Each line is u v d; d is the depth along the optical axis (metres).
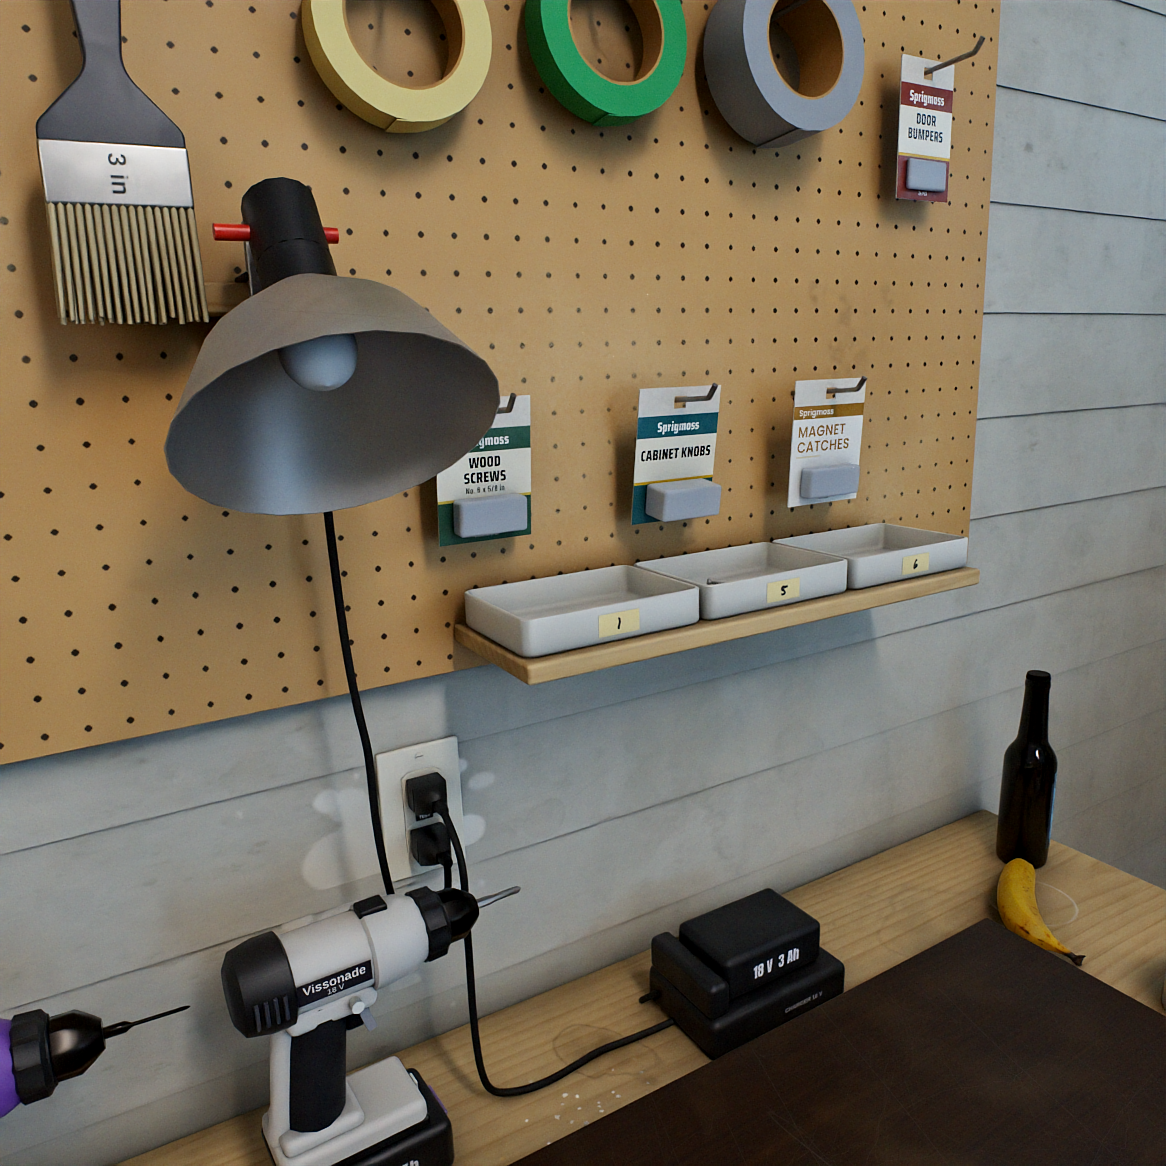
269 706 0.639
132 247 0.498
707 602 0.674
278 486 0.520
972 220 0.906
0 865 0.594
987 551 1.059
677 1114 0.611
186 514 0.588
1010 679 1.128
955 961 0.756
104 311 0.543
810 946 0.798
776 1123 0.601
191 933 0.665
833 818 1.007
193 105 0.545
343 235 0.604
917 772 1.069
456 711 0.742
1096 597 1.198
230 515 0.602
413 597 0.679
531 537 0.720
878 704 1.009
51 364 0.534
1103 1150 0.567
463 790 0.761
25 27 0.496
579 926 0.851
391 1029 0.771
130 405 0.559
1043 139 0.975
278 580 0.626
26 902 0.605
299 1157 0.592
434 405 0.522
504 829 0.788
